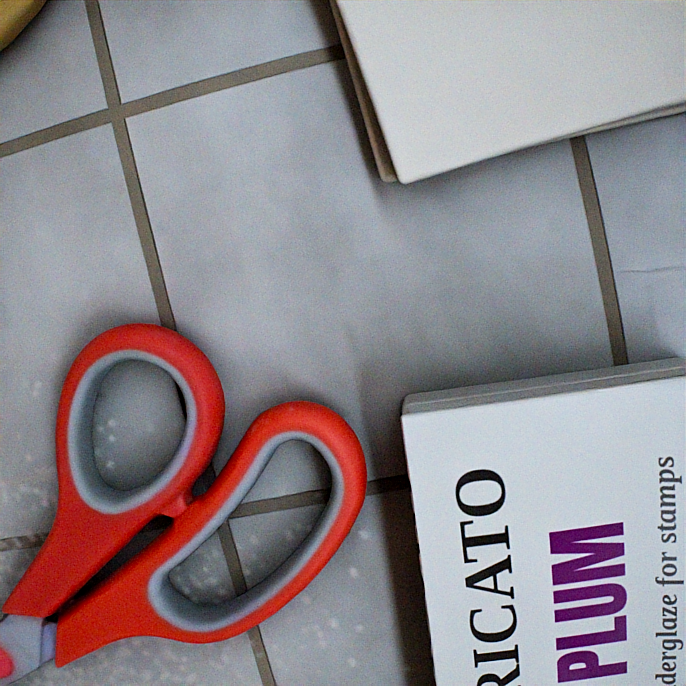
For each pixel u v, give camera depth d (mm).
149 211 187
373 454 190
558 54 154
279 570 190
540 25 154
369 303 184
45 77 185
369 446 190
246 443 183
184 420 195
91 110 185
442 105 160
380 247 181
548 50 155
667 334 175
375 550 194
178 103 181
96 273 192
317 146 179
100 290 192
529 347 180
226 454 195
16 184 191
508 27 155
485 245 177
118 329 184
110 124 185
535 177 173
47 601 198
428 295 181
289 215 183
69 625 199
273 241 184
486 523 168
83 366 185
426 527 170
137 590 193
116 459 200
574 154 171
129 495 191
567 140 171
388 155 170
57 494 204
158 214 187
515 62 156
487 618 172
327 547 183
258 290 187
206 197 185
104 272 191
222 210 185
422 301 182
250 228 184
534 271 177
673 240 171
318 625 200
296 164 180
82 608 198
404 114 161
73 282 193
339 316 185
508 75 157
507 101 158
